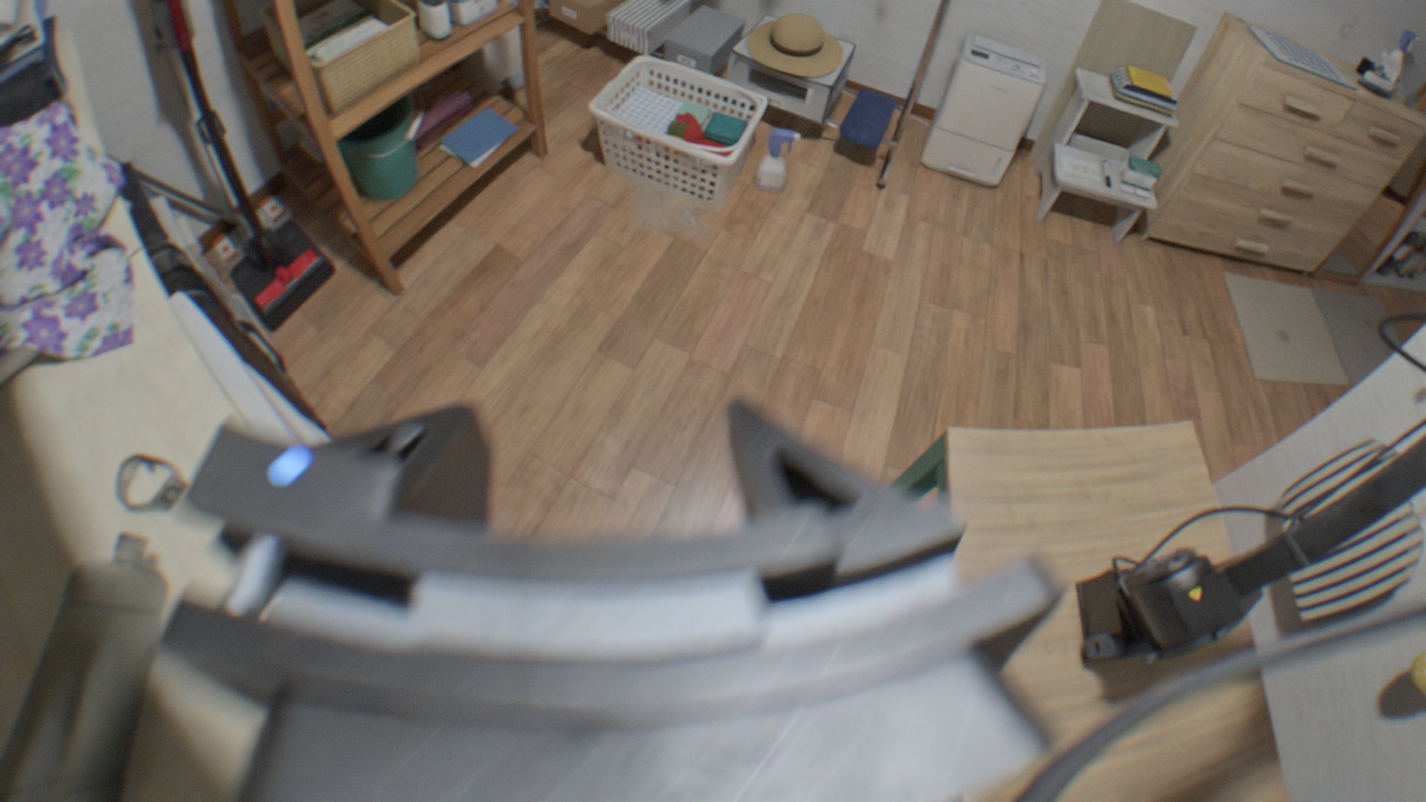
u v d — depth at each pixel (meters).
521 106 1.637
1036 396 1.232
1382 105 1.491
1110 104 1.836
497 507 0.603
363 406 0.616
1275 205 1.724
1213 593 0.206
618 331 1.097
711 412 0.996
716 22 2.046
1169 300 1.642
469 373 0.833
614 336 1.081
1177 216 1.814
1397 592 0.278
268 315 0.590
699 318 1.212
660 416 0.945
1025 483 0.441
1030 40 2.097
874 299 1.427
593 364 0.995
